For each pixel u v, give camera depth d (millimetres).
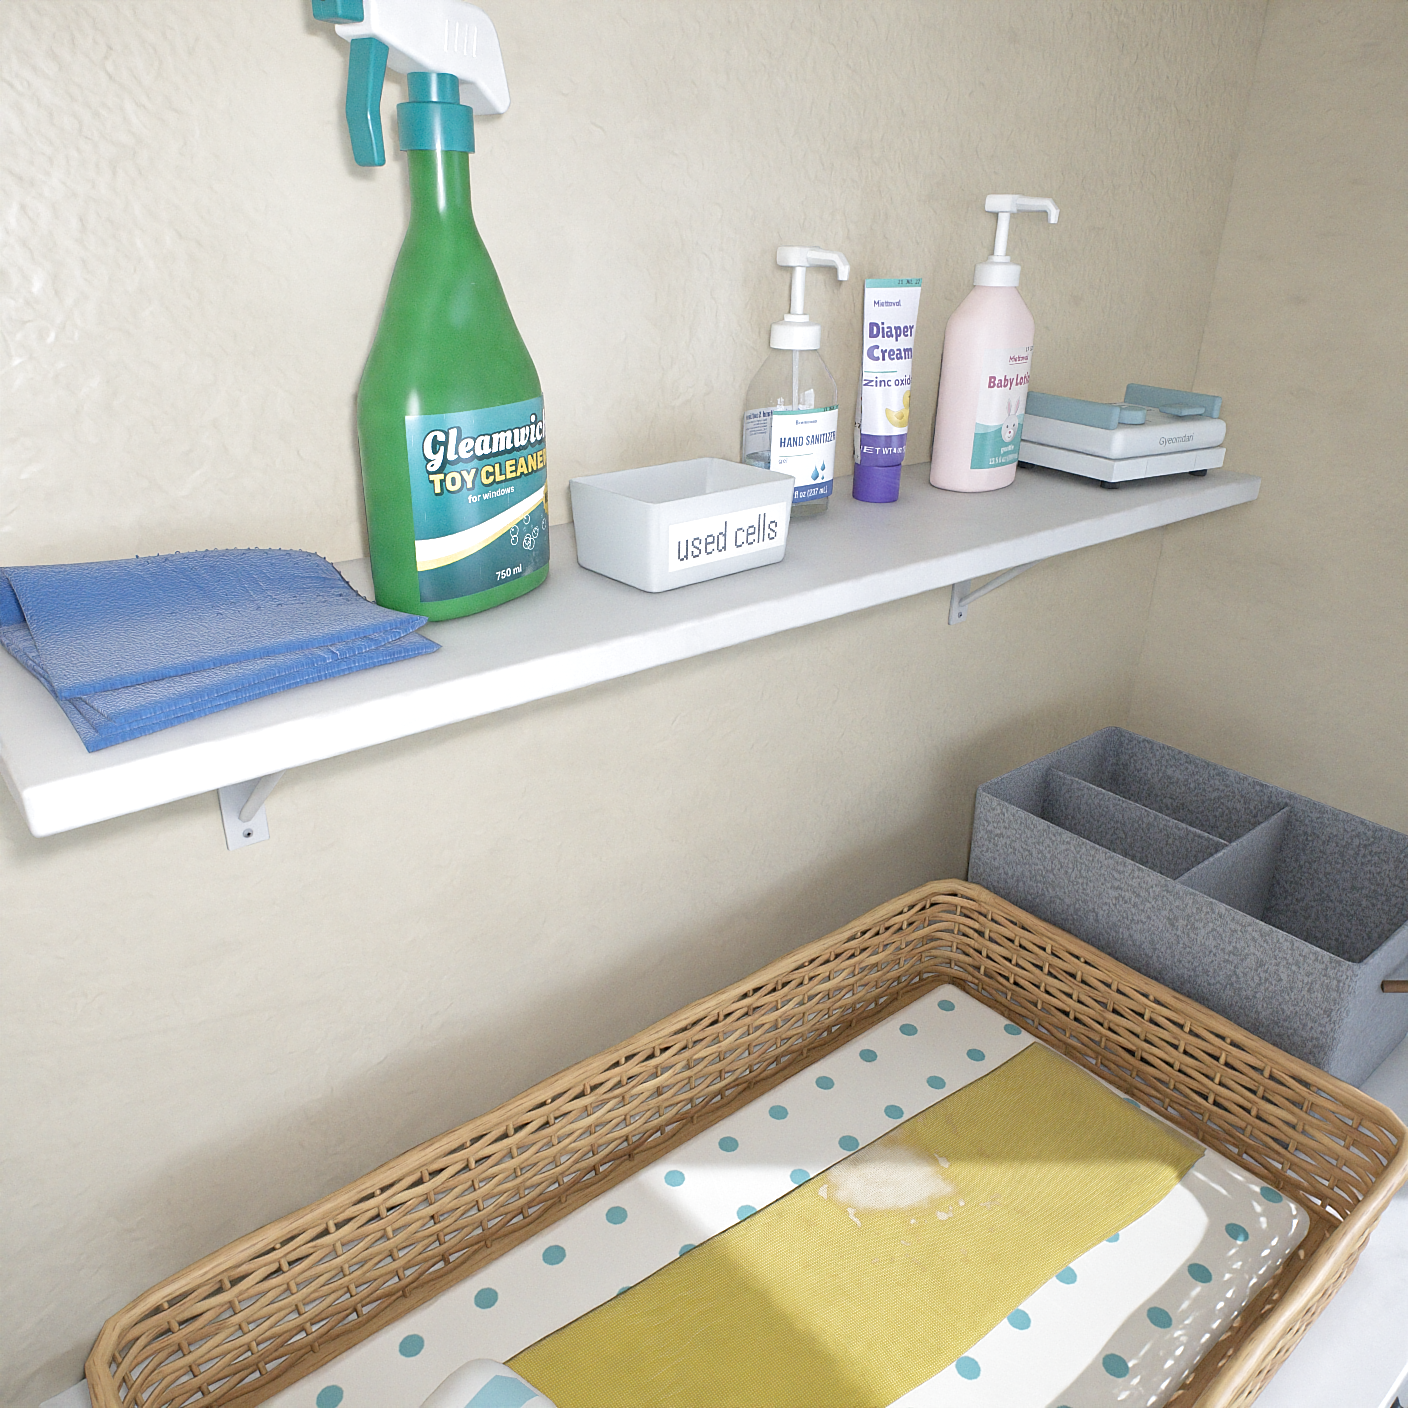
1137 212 1006
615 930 867
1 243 476
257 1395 636
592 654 505
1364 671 1106
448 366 489
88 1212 652
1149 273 1050
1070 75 886
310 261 560
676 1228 715
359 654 470
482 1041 813
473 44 474
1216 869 910
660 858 874
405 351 482
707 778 879
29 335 493
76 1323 671
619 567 587
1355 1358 677
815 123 737
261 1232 617
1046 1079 844
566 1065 881
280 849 656
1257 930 798
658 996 927
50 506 520
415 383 482
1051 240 939
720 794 895
